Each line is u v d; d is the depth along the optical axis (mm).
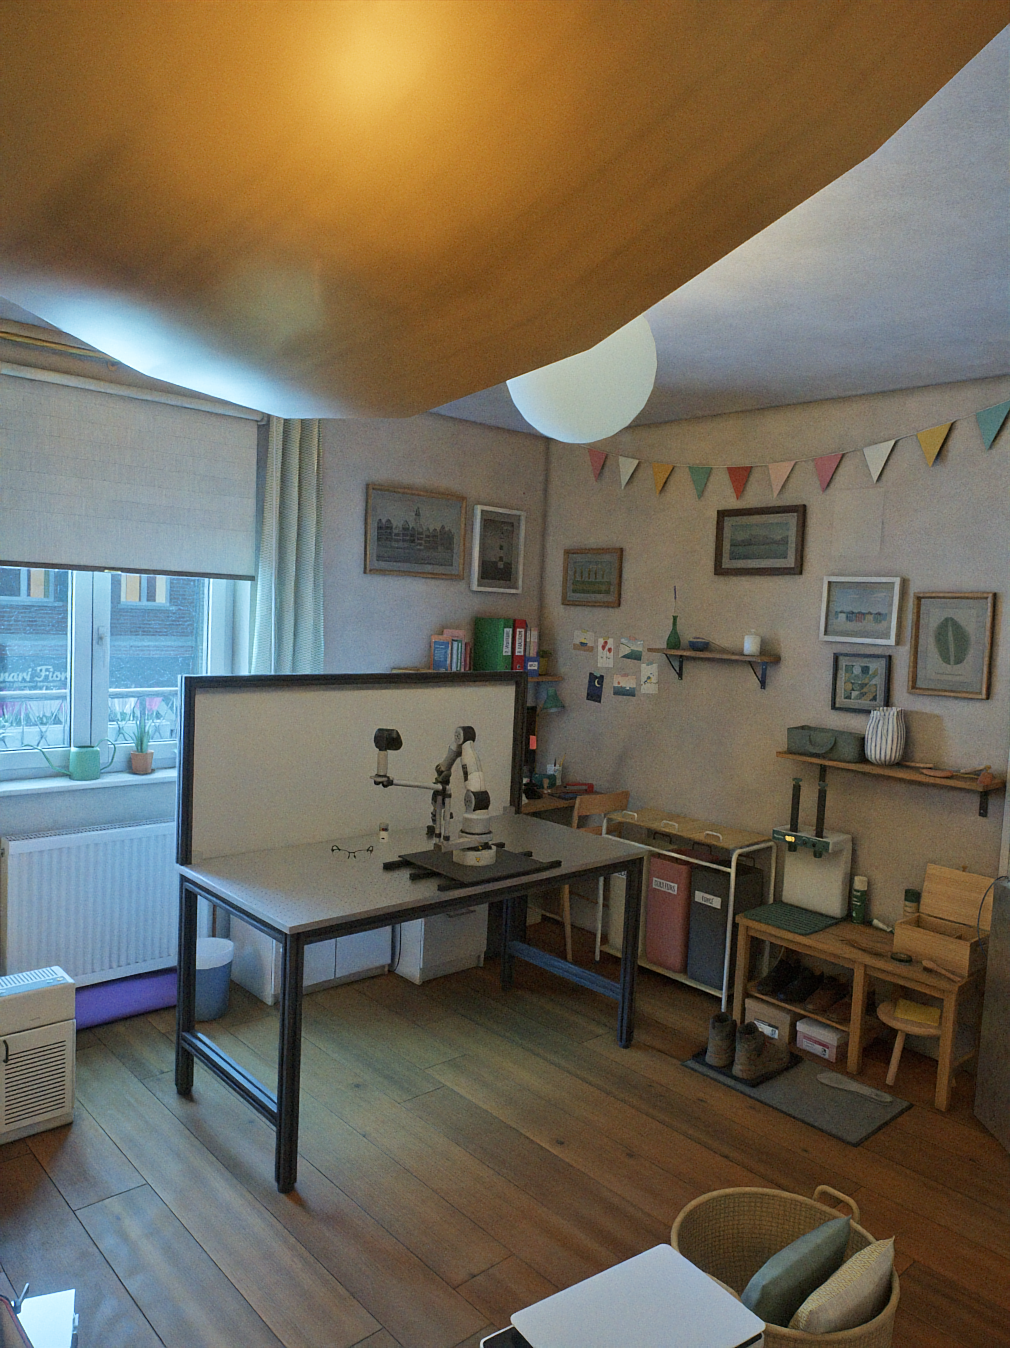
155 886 3834
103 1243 2454
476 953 4430
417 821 3835
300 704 3426
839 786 4021
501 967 4202
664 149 70
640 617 4798
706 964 4134
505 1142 3004
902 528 3803
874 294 2716
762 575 4277
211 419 3930
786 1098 3349
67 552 3588
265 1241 2490
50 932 3572
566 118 67
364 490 4475
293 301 89
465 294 84
